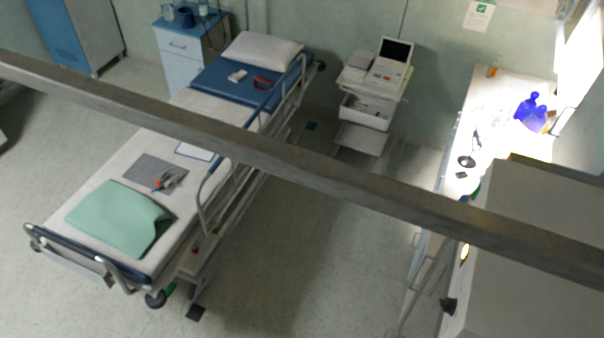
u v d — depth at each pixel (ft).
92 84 1.286
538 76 9.169
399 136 11.933
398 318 8.565
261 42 9.579
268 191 10.654
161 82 13.478
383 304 8.754
